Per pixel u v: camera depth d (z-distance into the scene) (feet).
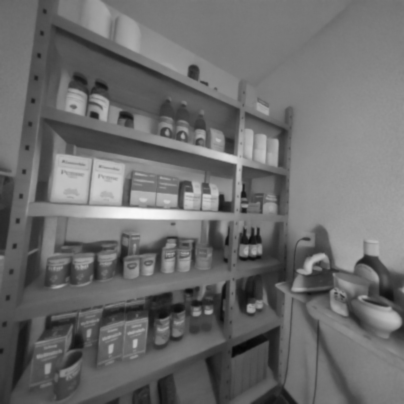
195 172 3.841
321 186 2.960
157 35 3.505
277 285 2.276
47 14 1.640
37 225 2.555
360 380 2.286
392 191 2.163
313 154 3.137
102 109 1.966
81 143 2.585
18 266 1.516
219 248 4.198
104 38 1.879
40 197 2.576
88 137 2.311
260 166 3.078
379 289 1.812
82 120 1.768
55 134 2.674
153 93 2.746
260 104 3.509
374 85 2.417
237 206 2.791
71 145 2.652
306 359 2.942
